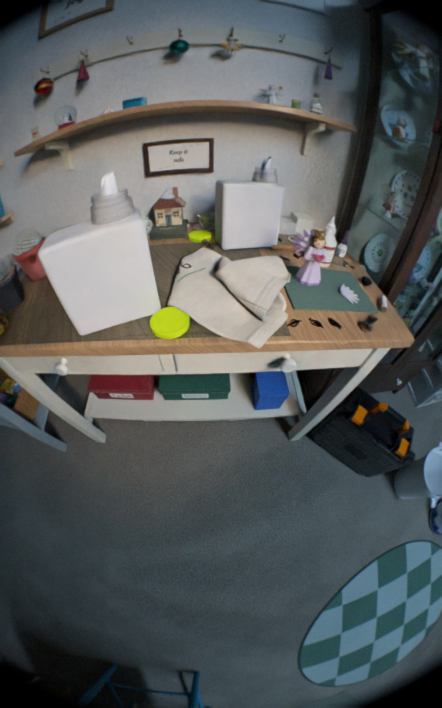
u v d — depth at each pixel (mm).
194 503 775
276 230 492
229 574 573
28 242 380
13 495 654
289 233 598
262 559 613
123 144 424
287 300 395
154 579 540
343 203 586
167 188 560
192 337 333
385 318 378
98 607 390
